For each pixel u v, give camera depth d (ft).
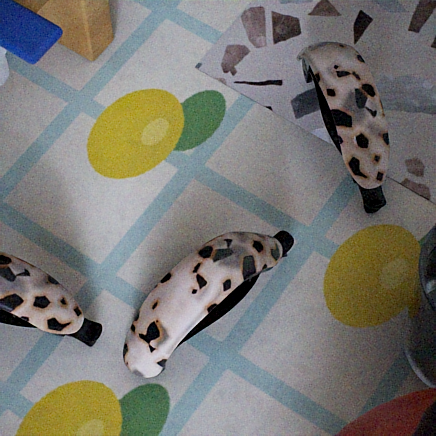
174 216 1.876
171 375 1.746
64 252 1.847
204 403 1.724
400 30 2.050
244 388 1.735
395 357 1.756
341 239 1.854
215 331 1.780
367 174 1.815
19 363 1.757
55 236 1.861
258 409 1.719
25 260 1.841
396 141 1.939
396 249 1.844
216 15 2.071
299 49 2.031
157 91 1.993
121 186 1.904
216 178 1.909
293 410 1.718
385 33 2.047
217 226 1.867
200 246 1.688
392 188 1.898
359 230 1.861
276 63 2.017
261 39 2.042
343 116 1.791
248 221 1.871
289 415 1.714
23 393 1.733
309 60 1.858
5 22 1.336
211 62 2.019
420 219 1.870
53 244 1.854
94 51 2.001
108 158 1.930
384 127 1.805
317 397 1.727
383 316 1.789
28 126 1.962
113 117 1.968
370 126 1.790
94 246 1.852
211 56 2.025
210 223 1.870
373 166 1.810
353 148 1.797
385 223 1.867
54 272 1.830
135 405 1.724
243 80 2.000
